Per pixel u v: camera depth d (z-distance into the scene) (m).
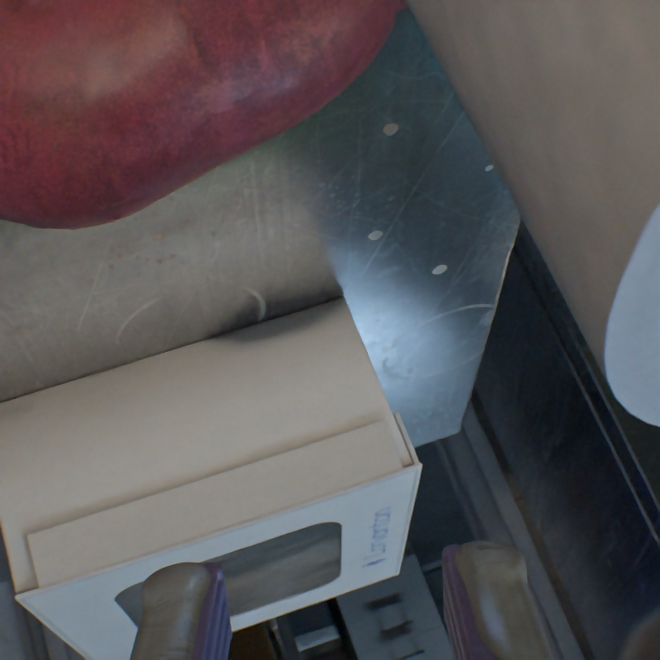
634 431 1.612
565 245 0.077
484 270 0.578
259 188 0.440
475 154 0.475
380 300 0.566
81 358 0.509
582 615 2.074
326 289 0.535
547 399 1.903
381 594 4.521
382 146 0.445
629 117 0.061
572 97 0.066
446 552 0.170
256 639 3.908
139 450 0.506
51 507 0.492
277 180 0.440
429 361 0.661
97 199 0.280
